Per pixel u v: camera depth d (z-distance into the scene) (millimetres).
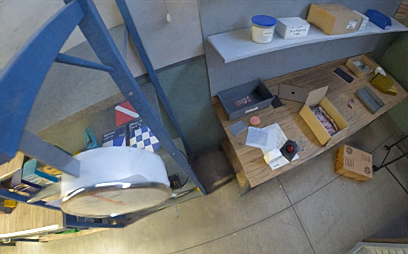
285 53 1074
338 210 1423
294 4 757
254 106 1119
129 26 593
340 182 1576
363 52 1374
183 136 1457
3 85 60
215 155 1960
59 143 758
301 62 1210
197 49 860
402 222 1134
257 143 1069
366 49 1343
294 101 1217
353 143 1792
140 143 685
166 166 1369
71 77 425
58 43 124
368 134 1818
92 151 140
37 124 336
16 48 439
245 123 1160
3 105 59
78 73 429
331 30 714
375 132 1813
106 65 280
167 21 676
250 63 1057
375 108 1088
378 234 1165
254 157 1022
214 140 1832
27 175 507
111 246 1475
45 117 345
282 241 1374
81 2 176
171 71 921
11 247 1354
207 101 1254
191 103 1210
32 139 84
